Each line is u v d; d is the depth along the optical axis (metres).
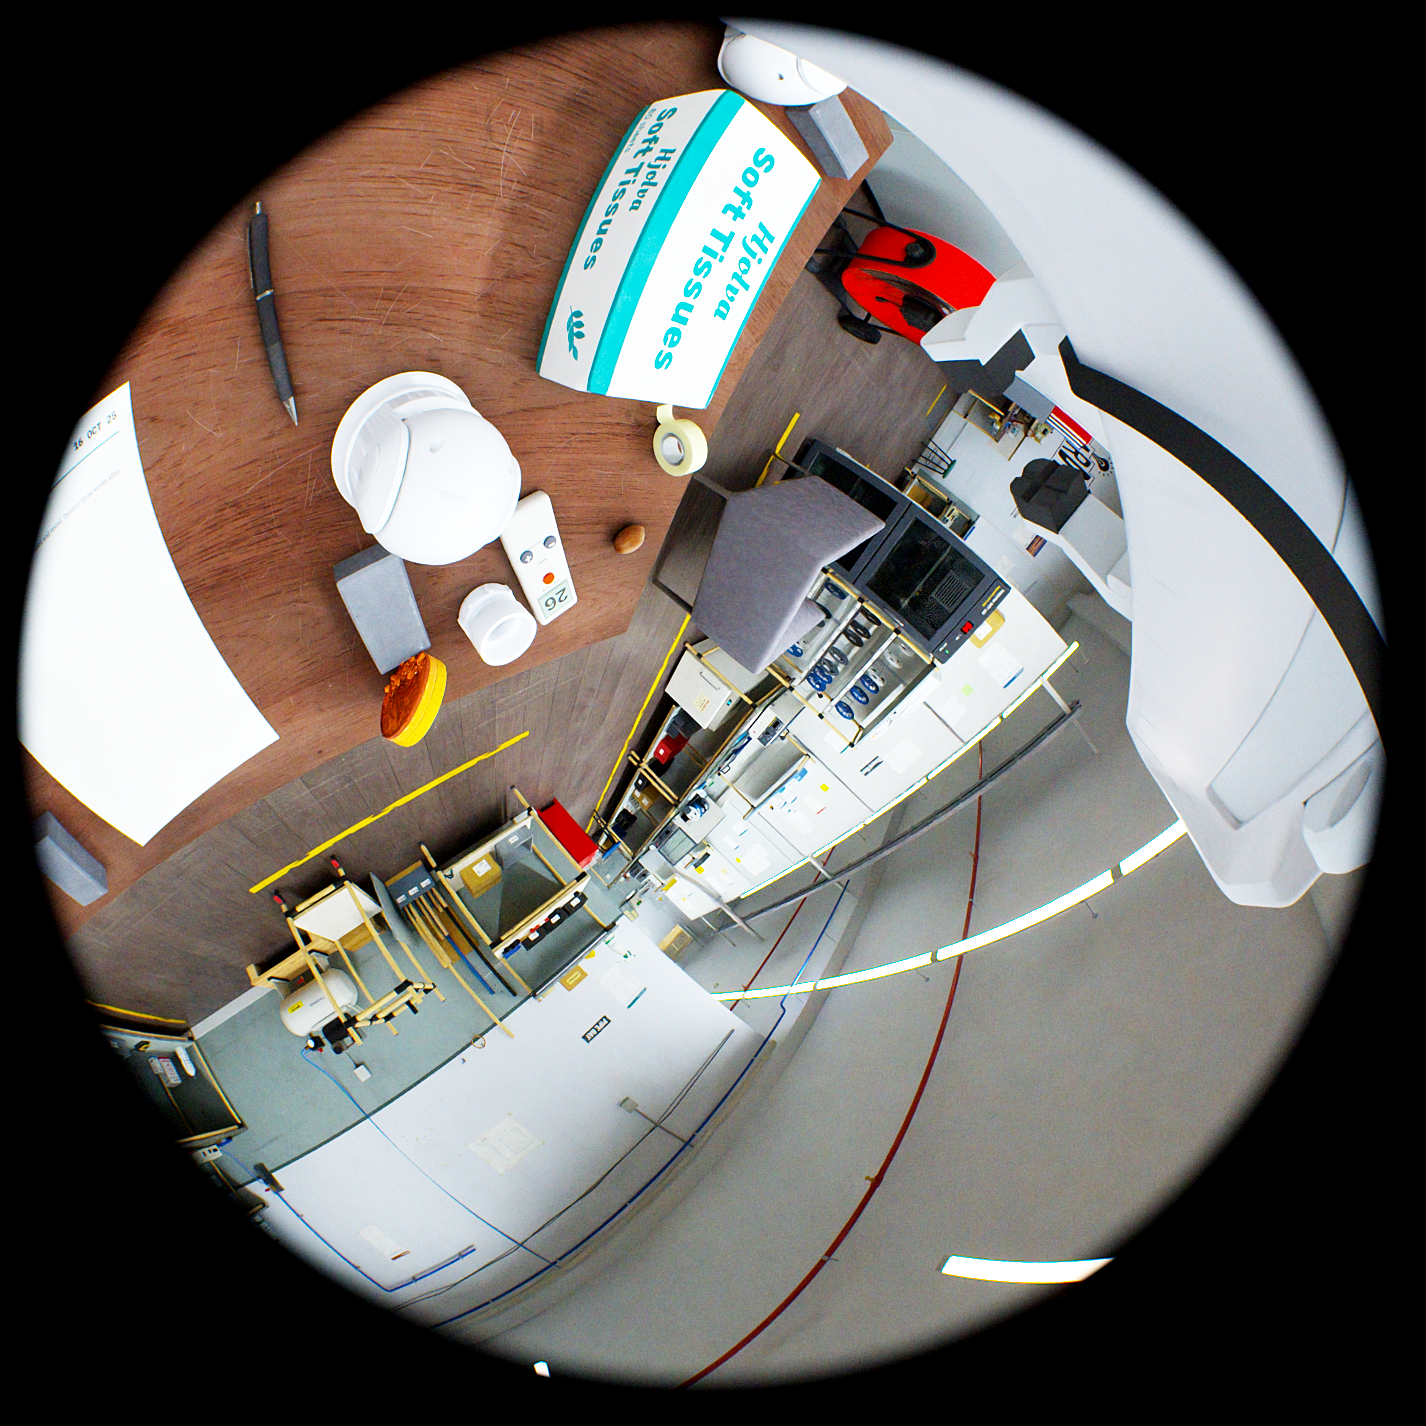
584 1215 0.867
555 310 0.150
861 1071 1.548
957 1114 0.814
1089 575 0.064
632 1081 1.752
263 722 0.174
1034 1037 0.868
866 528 1.444
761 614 1.514
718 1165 1.356
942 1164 0.602
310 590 0.166
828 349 1.315
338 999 1.091
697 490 1.604
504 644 0.337
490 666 0.387
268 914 0.888
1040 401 1.288
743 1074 1.989
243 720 0.155
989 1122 0.652
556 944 2.235
